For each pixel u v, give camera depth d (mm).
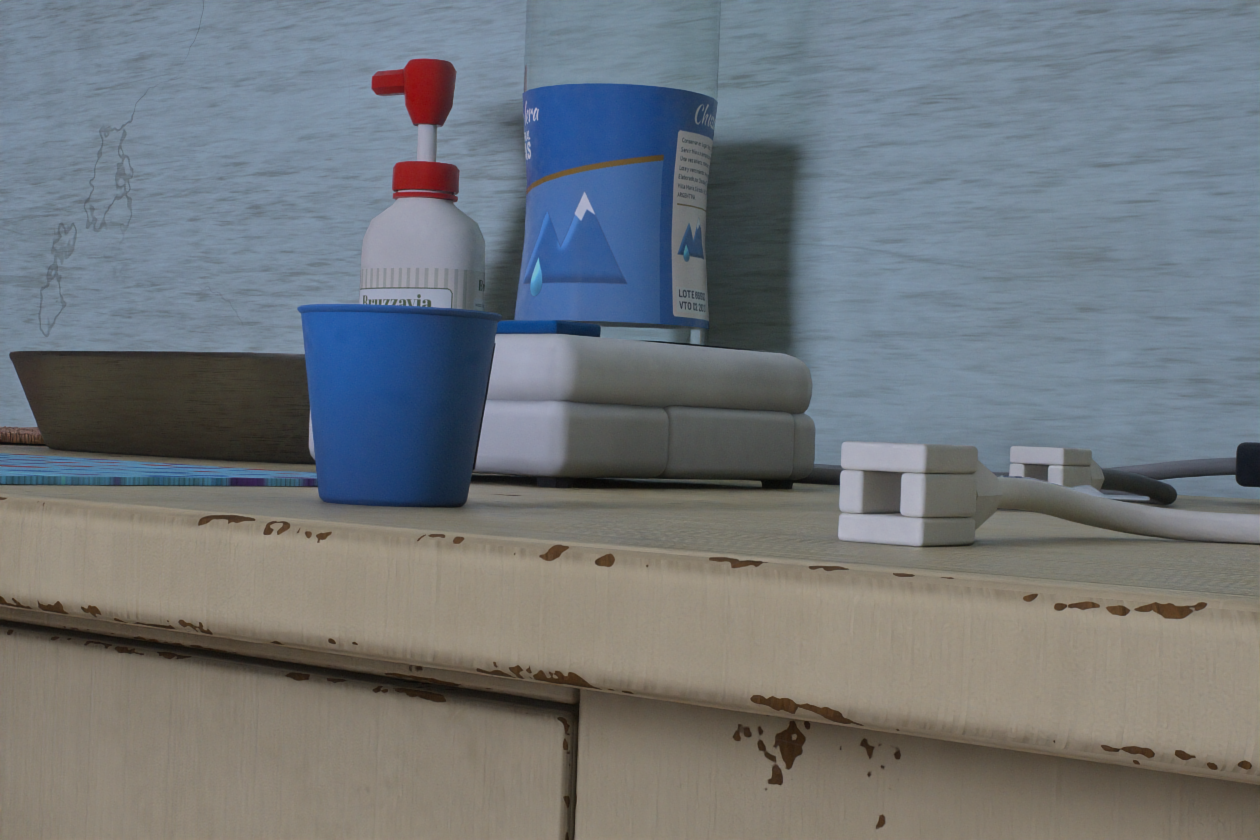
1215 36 887
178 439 850
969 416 958
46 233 1411
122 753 503
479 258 1061
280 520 387
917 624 297
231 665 480
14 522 435
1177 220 896
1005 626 288
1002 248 949
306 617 377
